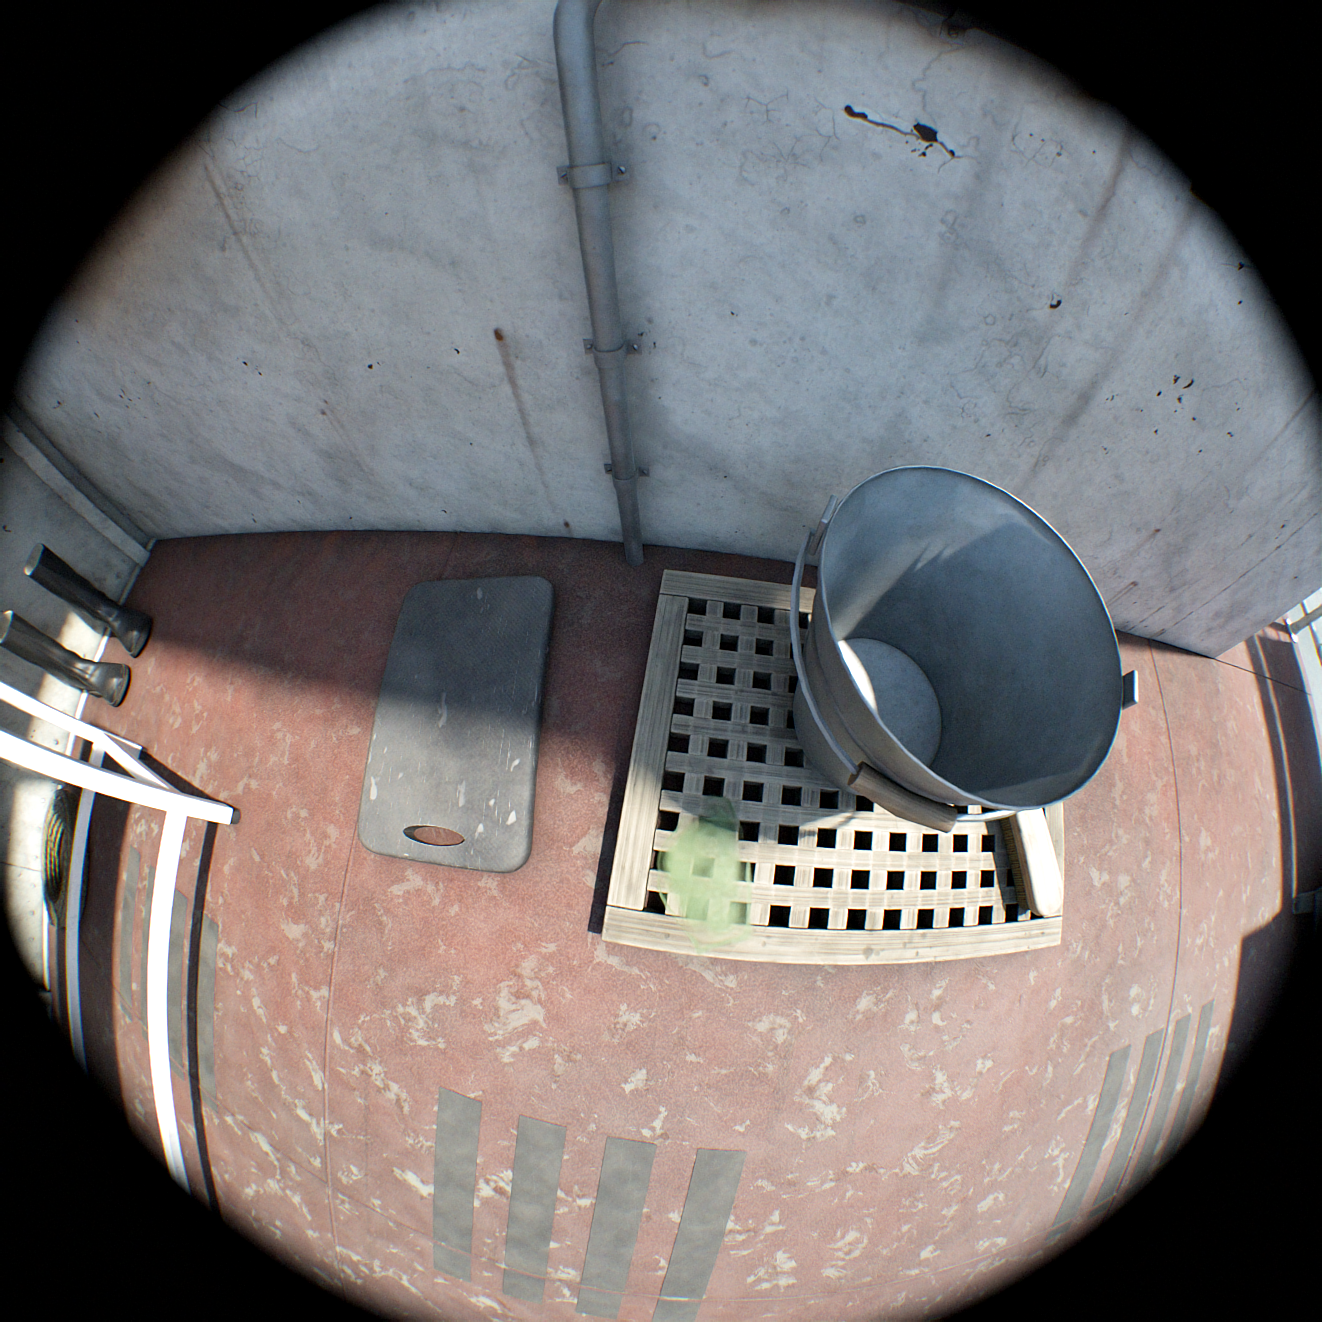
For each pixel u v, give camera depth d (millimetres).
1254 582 337
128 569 730
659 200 239
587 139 173
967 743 423
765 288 299
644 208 246
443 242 269
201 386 372
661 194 234
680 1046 399
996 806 217
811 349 345
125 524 689
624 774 532
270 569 695
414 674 562
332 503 644
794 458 473
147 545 786
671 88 152
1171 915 373
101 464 475
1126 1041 302
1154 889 400
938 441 400
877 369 346
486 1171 312
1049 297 217
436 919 459
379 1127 325
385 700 547
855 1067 372
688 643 600
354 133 151
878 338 317
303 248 241
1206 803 436
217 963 395
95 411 337
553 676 586
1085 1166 207
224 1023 352
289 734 556
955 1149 293
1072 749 260
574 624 616
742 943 413
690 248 276
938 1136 309
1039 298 222
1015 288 225
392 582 660
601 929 459
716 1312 190
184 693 589
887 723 493
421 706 543
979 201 174
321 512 670
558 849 497
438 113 155
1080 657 293
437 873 483
